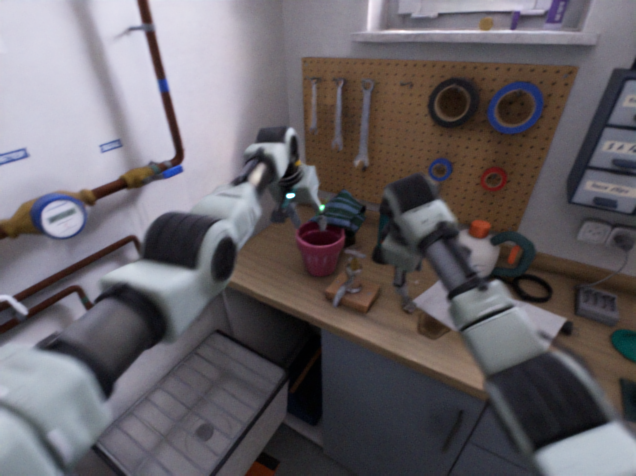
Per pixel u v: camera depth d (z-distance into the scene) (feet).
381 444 3.285
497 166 2.862
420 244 1.449
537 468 0.865
